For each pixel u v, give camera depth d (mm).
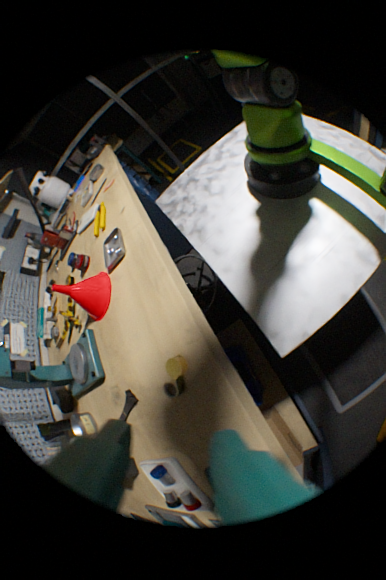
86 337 314
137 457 217
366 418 504
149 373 235
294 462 441
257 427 151
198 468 162
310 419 585
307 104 990
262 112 159
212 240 355
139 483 202
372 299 666
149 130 948
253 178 282
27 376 223
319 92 888
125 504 205
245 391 191
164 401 213
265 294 280
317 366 768
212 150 418
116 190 432
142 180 1043
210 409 178
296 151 191
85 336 317
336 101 774
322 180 250
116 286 317
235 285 311
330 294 224
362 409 543
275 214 294
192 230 389
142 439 219
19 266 608
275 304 268
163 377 221
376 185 130
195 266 1320
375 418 464
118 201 401
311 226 255
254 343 808
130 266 304
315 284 240
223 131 1507
